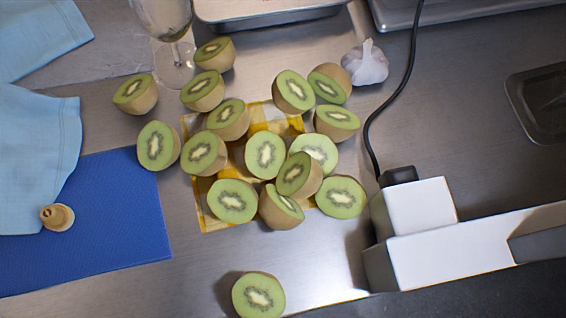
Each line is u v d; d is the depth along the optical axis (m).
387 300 0.554
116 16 0.594
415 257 0.397
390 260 0.398
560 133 0.557
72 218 0.492
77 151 0.523
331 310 0.547
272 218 0.471
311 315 0.544
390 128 0.559
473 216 0.525
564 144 0.561
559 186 0.542
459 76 0.588
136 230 0.499
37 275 0.479
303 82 0.545
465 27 0.615
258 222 0.512
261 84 0.572
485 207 0.529
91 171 0.521
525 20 0.623
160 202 0.512
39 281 0.477
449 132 0.560
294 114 0.538
